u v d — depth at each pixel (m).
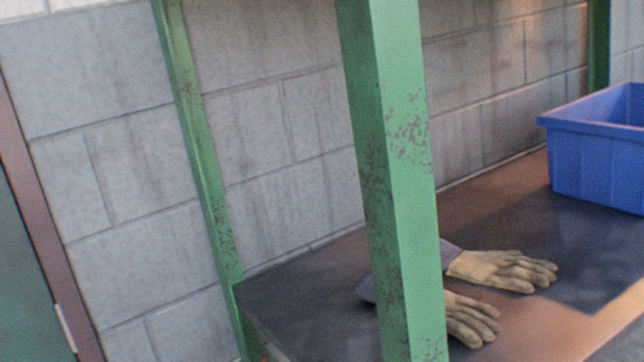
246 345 1.173
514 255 1.028
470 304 0.901
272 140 1.125
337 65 1.171
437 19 1.293
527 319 0.854
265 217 1.157
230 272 1.111
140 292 1.041
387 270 0.518
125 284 1.022
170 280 1.070
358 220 1.300
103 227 0.975
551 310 0.865
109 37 0.908
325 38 1.138
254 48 1.056
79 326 0.977
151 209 1.018
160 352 1.096
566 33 1.577
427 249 0.508
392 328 0.546
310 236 1.233
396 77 0.442
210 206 1.005
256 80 1.075
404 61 0.443
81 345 0.987
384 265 0.519
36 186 0.886
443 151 1.403
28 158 0.870
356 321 0.929
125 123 0.956
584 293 0.892
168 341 1.098
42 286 0.937
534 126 1.590
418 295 0.516
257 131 1.101
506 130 1.524
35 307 0.938
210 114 1.039
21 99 0.857
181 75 0.965
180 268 1.076
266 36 1.064
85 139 0.927
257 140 1.106
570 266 0.975
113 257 0.998
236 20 1.023
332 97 1.180
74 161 0.923
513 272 0.953
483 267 0.999
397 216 0.477
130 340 1.051
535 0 1.471
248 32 1.042
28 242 0.909
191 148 0.977
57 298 0.945
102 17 0.895
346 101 1.202
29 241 0.910
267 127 1.112
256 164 1.117
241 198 1.116
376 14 0.417
